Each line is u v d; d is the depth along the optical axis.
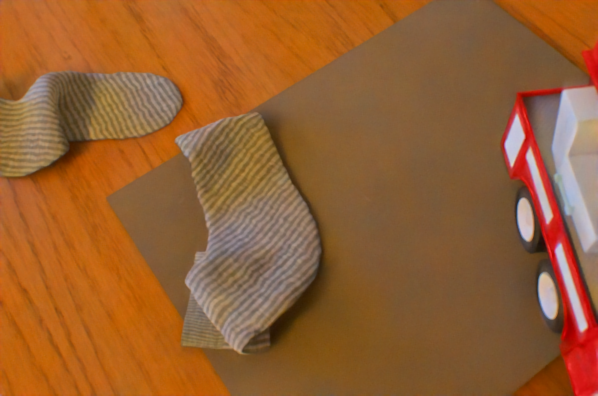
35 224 0.454
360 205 0.438
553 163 0.359
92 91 0.507
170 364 0.396
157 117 0.489
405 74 0.493
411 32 0.514
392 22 0.525
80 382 0.395
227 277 0.400
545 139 0.367
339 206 0.439
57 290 0.427
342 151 0.461
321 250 0.421
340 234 0.428
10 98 0.515
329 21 0.531
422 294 0.403
